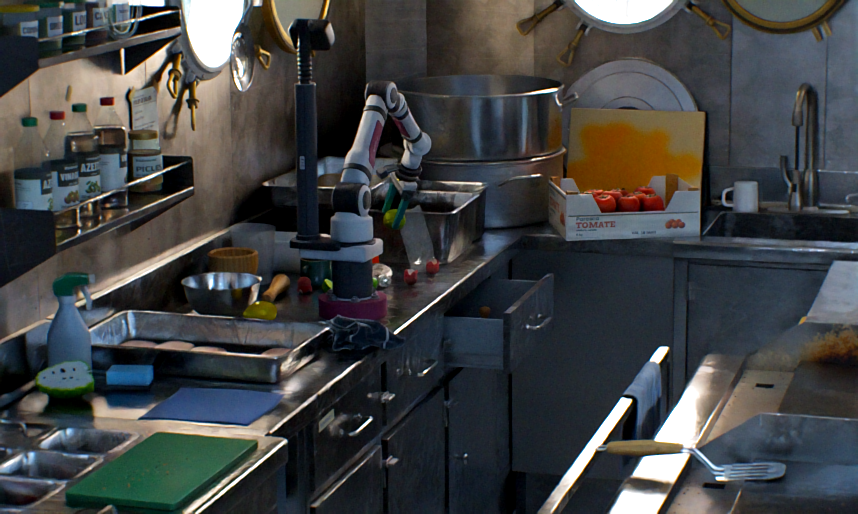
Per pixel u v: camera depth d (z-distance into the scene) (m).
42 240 4.208
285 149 5.960
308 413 4.322
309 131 4.971
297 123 4.974
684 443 3.968
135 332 4.857
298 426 4.266
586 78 6.551
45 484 3.793
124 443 4.024
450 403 5.463
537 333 5.710
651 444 3.812
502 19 6.612
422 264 5.664
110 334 4.772
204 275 5.174
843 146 6.378
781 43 6.371
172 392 4.398
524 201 6.171
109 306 4.812
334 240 5.018
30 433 4.107
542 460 6.237
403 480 5.121
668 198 6.261
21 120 4.396
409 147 5.378
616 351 6.103
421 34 6.688
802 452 3.848
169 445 3.967
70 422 4.181
